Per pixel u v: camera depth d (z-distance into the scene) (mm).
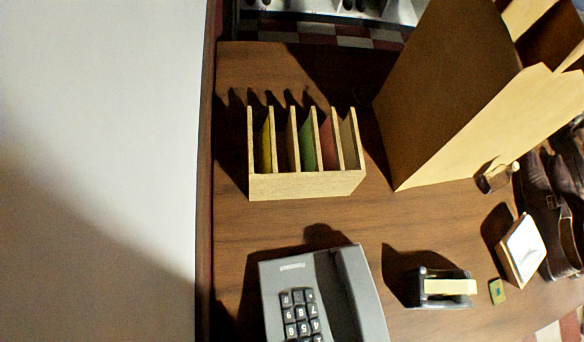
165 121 206
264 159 476
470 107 337
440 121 403
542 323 494
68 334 74
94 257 96
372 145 570
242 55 596
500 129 403
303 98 582
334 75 616
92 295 92
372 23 1989
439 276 463
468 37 330
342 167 445
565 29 385
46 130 69
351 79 620
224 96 555
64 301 74
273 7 1775
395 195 540
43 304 64
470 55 332
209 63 405
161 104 195
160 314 174
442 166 505
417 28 425
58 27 73
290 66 605
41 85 66
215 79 569
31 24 60
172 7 221
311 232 491
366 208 522
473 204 563
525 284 519
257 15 1851
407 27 2033
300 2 1830
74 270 82
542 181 555
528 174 577
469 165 541
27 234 60
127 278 126
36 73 64
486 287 504
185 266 262
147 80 164
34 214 63
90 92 96
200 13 381
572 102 367
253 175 418
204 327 290
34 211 64
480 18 305
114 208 116
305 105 577
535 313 500
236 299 436
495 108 342
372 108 602
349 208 517
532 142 480
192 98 325
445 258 512
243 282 447
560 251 479
